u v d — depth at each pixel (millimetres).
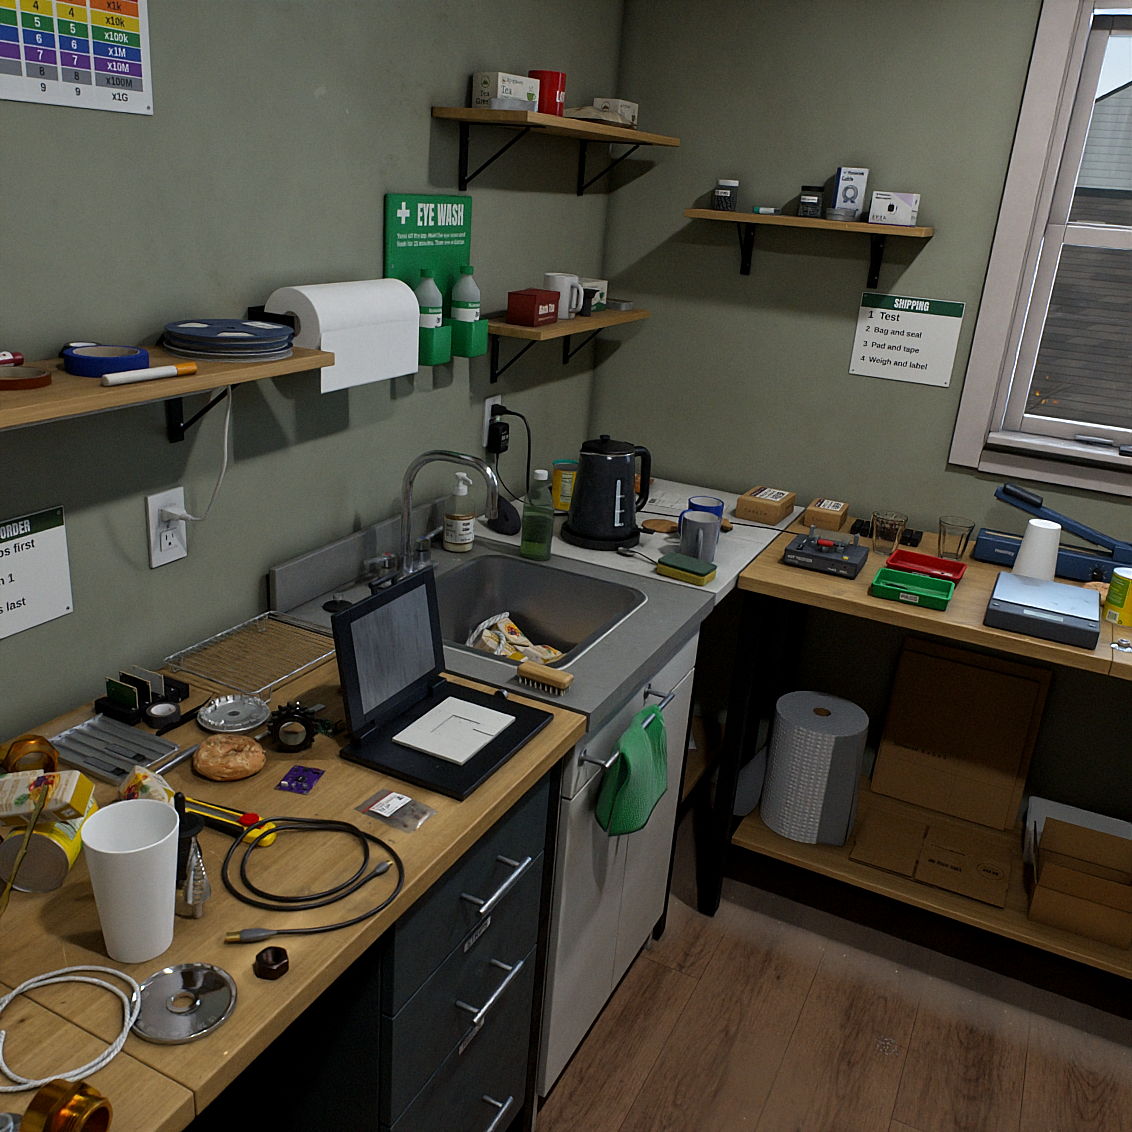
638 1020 2212
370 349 1760
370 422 2031
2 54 1218
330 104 1736
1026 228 2329
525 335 2220
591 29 2486
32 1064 921
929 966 2431
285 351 1508
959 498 2570
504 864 1458
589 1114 1981
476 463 1914
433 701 1570
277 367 1450
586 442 2316
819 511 2556
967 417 2495
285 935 1096
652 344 2823
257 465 1767
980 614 2102
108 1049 935
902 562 2363
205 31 1475
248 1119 1478
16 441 1347
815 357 2635
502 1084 1681
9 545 1367
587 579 2128
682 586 2134
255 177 1621
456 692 1603
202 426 1634
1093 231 2320
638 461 2938
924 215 2430
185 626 1696
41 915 1099
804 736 2438
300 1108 1414
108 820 1051
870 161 2451
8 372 1240
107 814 1049
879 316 2534
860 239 2509
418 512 2201
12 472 1352
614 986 2146
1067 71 2227
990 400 2461
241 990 1019
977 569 2364
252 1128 1480
